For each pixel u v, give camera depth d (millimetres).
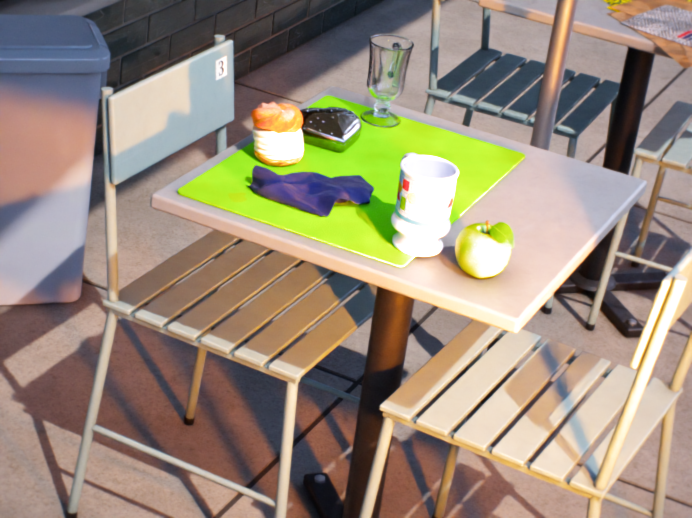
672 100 5267
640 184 2745
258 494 2746
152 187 4224
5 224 3504
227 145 4519
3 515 2945
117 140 2637
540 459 2490
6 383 3328
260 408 3362
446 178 2343
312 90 4959
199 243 2982
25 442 3154
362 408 2792
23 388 3320
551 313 3882
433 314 3806
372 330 2730
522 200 2629
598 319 3884
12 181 3460
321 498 3069
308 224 2446
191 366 3474
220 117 2914
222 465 3166
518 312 2292
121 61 4311
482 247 2329
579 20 3485
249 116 4721
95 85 3418
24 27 3438
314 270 2944
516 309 2299
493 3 3545
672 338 3846
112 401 3317
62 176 3489
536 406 2625
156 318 2723
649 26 3495
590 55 5558
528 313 2305
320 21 5359
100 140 4332
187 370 3458
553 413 2612
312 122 2703
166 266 2889
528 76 3973
